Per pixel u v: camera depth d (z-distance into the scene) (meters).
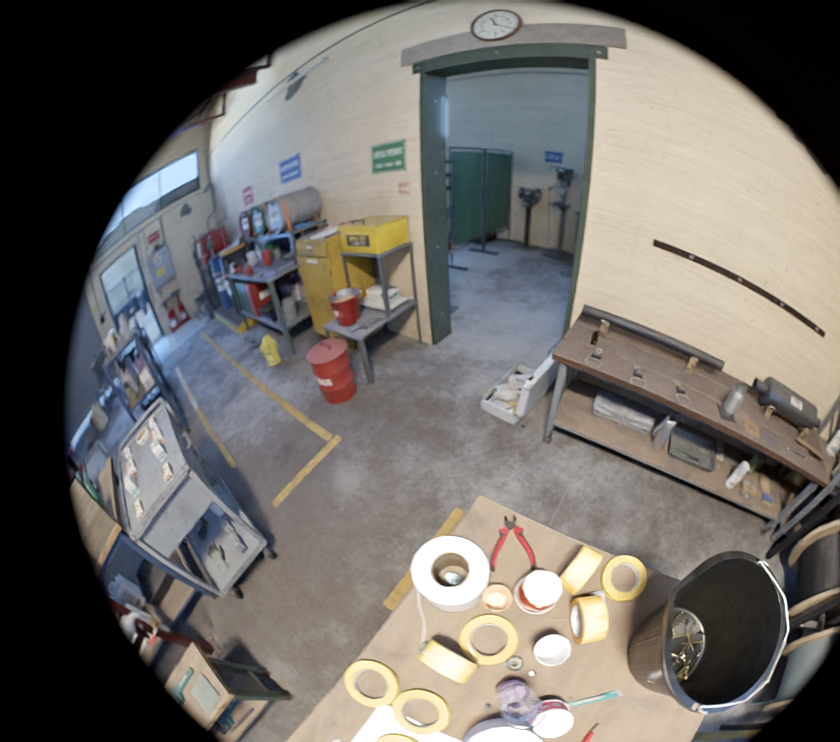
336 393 2.094
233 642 0.912
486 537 0.745
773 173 0.594
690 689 0.351
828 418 1.038
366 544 1.466
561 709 0.379
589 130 1.020
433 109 1.301
